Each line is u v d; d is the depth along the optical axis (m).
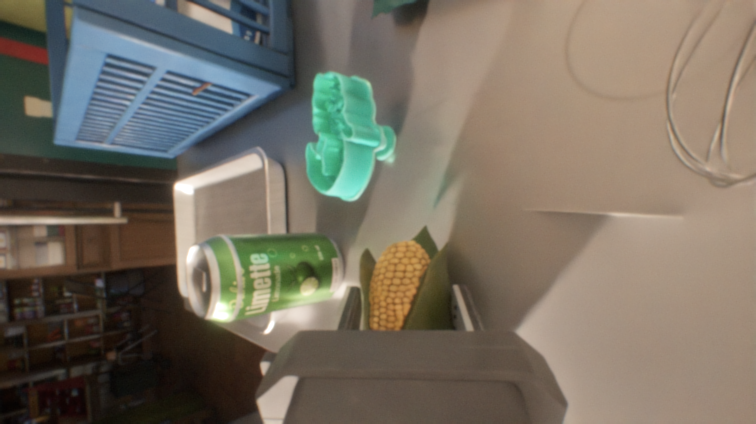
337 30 0.289
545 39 0.174
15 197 0.787
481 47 0.199
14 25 0.780
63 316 4.656
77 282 3.631
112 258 2.389
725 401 0.134
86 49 0.245
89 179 0.889
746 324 0.129
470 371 0.118
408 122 0.240
